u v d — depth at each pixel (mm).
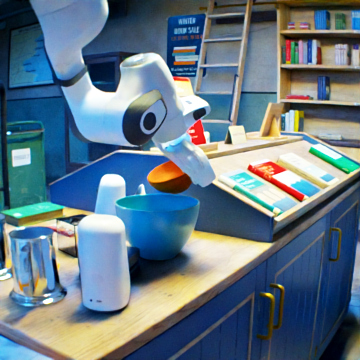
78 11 614
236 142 1725
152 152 1252
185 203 1058
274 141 1886
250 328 1055
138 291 808
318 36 3937
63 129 5896
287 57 3931
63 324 664
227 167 1405
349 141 3721
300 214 1289
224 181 1236
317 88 3863
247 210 1117
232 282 917
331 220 1613
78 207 1420
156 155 1231
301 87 4176
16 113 6400
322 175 1639
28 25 5991
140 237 928
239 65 3760
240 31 4403
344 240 1891
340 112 4023
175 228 925
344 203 1780
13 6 6170
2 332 657
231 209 1140
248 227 1123
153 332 688
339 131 4059
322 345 1807
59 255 985
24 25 6039
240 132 1769
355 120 3962
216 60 4596
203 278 876
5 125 1813
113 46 5253
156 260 975
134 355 659
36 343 607
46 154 6152
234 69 4511
